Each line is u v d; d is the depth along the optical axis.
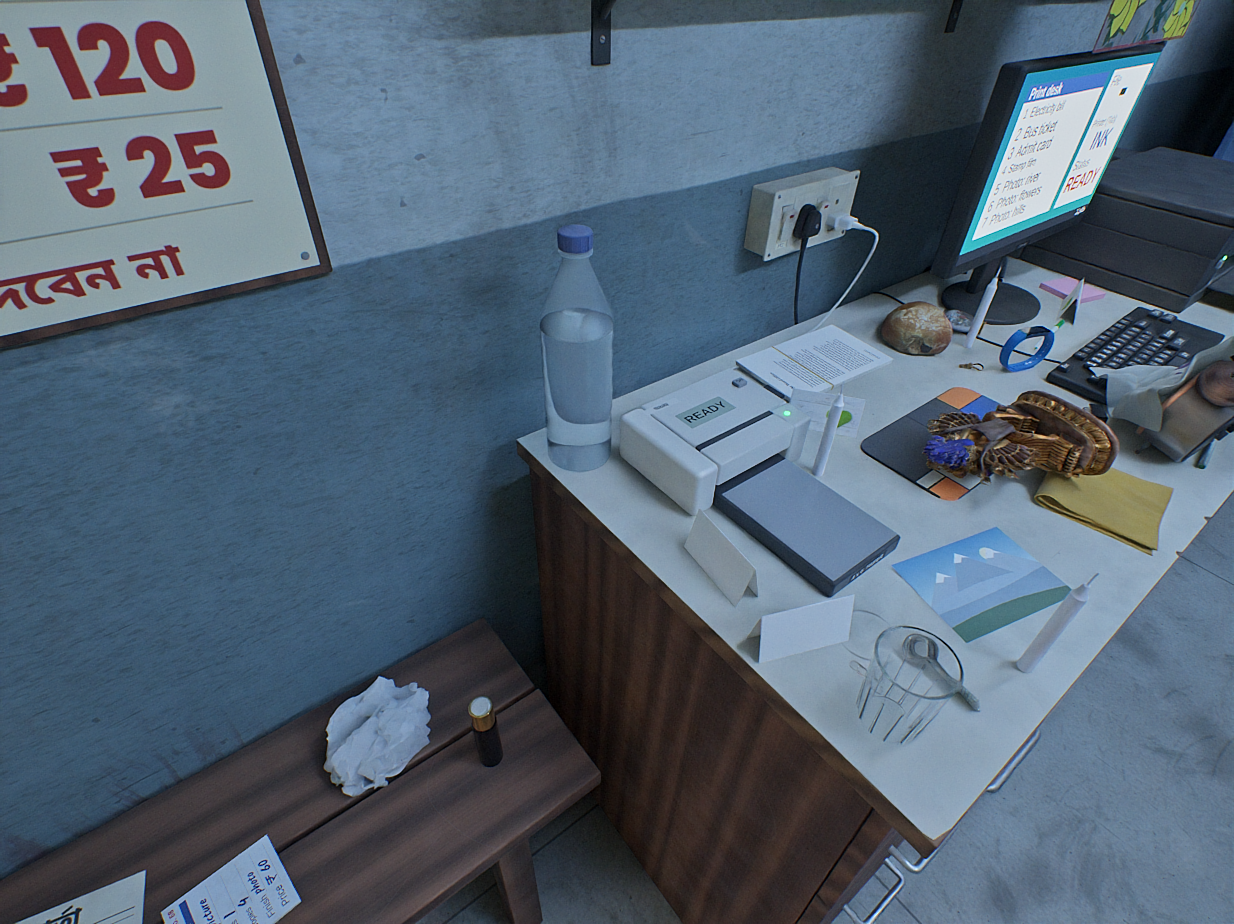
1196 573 1.670
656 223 0.809
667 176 0.780
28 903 0.678
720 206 0.863
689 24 0.690
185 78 0.453
